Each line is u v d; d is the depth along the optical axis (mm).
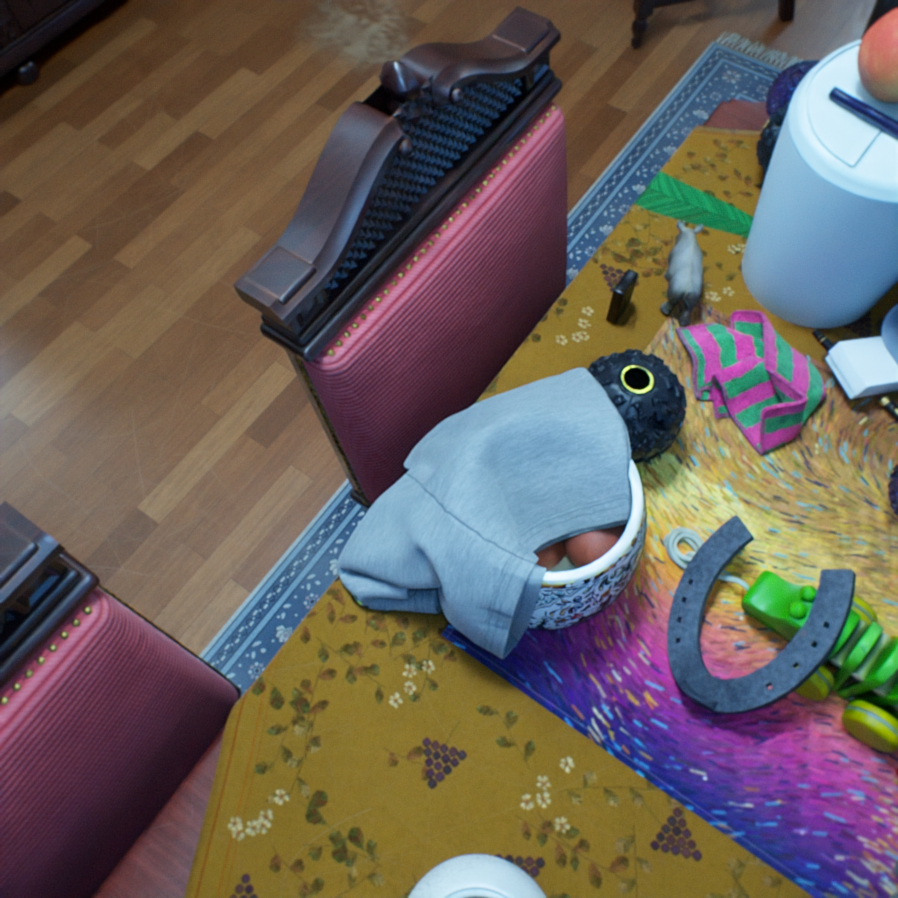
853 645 696
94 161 2154
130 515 1685
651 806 698
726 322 923
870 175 716
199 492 1705
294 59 2318
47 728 646
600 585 665
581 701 738
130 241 2024
